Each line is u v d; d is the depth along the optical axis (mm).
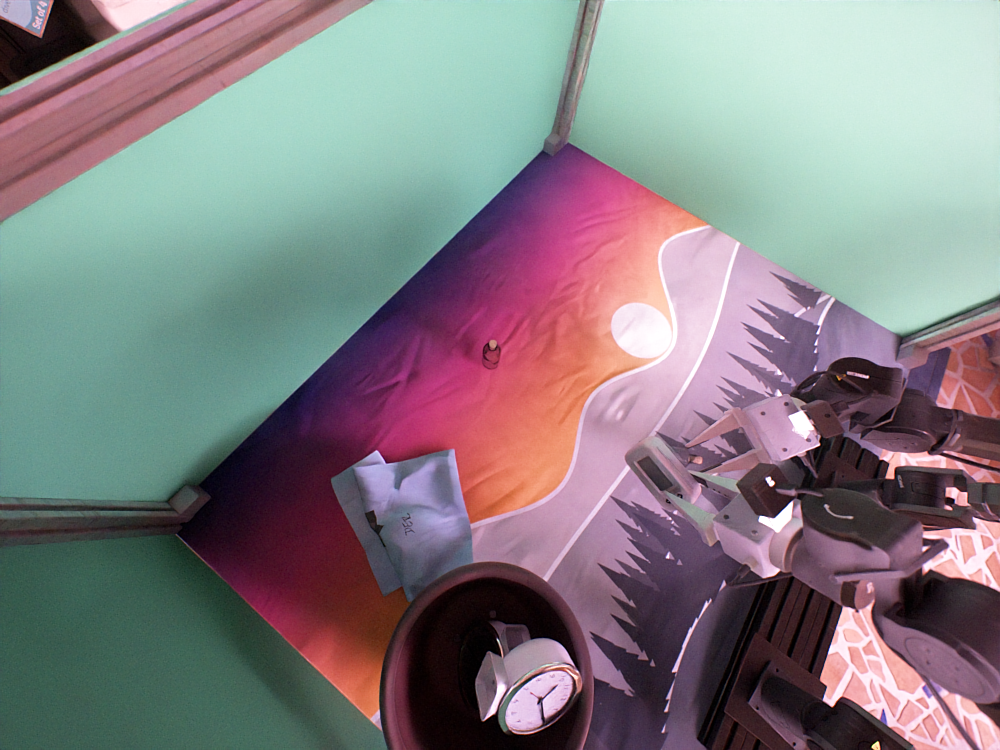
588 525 732
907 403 485
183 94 318
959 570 1472
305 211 537
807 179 811
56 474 466
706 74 780
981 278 760
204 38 307
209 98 367
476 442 771
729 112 805
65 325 381
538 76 827
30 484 447
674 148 928
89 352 414
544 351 854
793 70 698
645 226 1004
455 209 875
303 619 645
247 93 390
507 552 705
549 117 988
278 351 666
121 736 346
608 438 795
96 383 440
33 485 451
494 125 800
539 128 979
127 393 480
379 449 752
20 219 311
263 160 445
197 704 424
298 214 530
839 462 766
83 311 386
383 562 676
